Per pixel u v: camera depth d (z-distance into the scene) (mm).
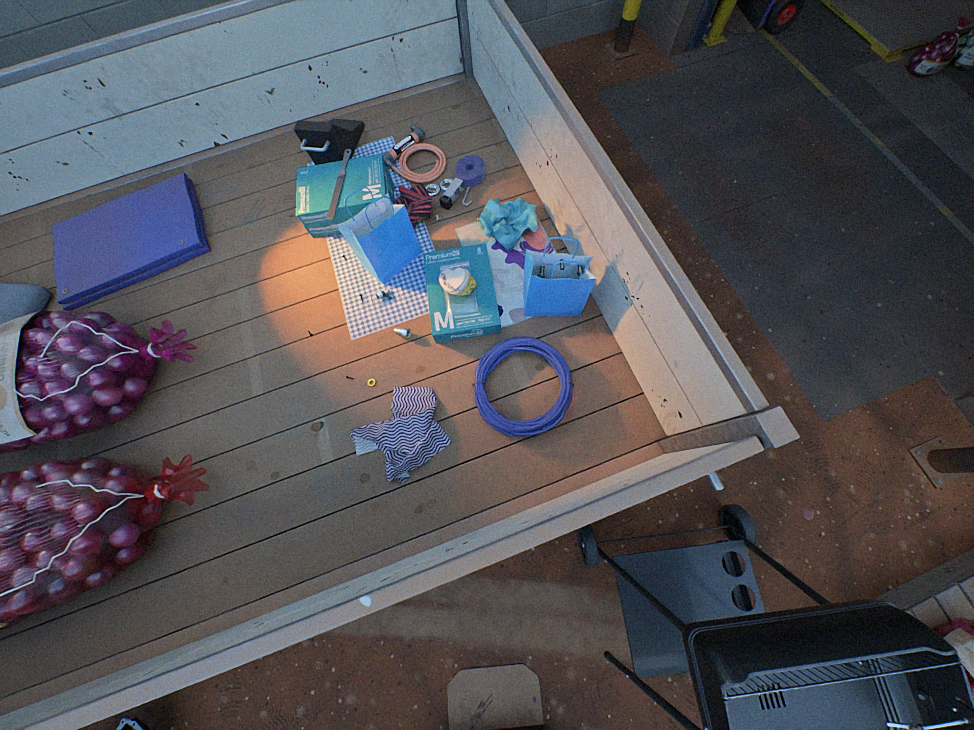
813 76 2511
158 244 1172
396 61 1345
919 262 1991
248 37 1133
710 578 1340
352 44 1249
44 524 788
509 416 993
